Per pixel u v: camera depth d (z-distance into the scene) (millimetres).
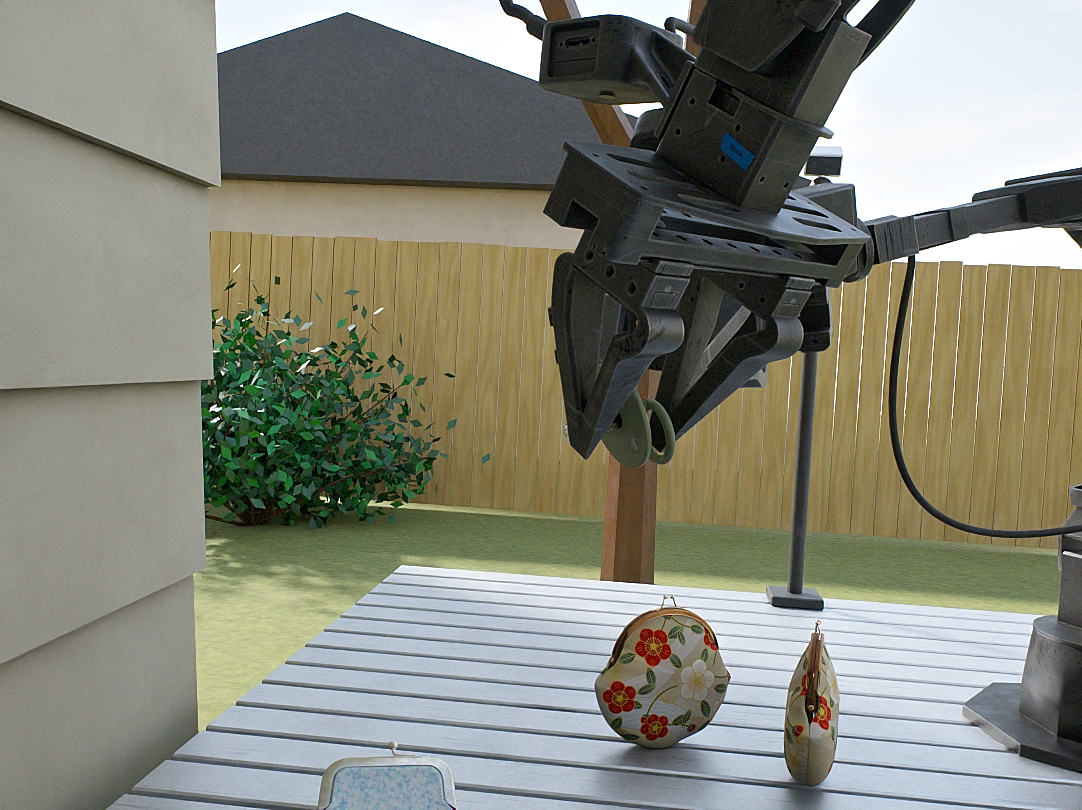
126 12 652
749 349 409
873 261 673
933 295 6370
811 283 410
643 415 402
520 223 10178
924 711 844
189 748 689
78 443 629
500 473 6733
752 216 354
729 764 711
